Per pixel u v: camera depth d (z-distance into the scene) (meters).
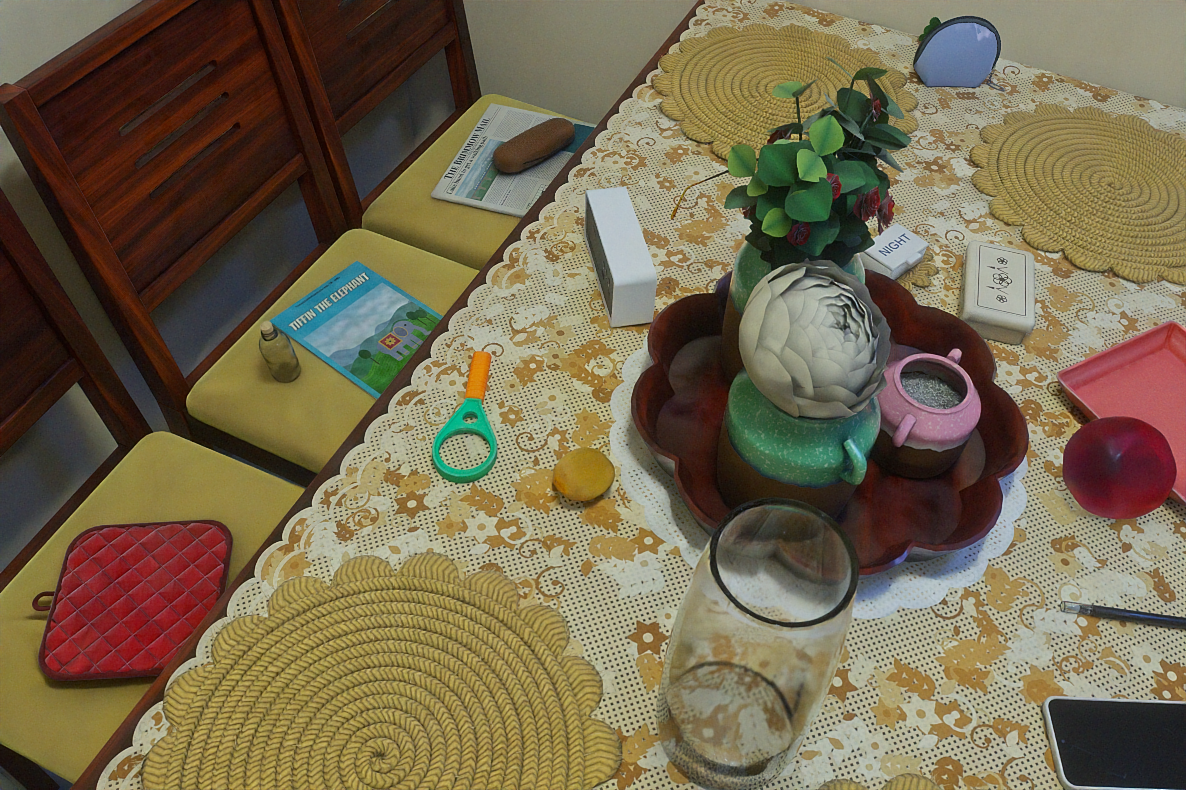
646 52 1.692
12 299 1.093
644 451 0.936
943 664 0.807
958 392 0.920
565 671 0.786
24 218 1.239
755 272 0.873
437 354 1.005
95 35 1.108
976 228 1.167
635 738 0.759
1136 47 1.349
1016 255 1.080
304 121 1.432
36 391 1.148
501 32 1.789
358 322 1.387
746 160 0.775
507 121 1.702
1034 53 1.416
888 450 0.897
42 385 1.155
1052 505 0.914
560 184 1.189
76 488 1.497
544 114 1.720
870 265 1.093
